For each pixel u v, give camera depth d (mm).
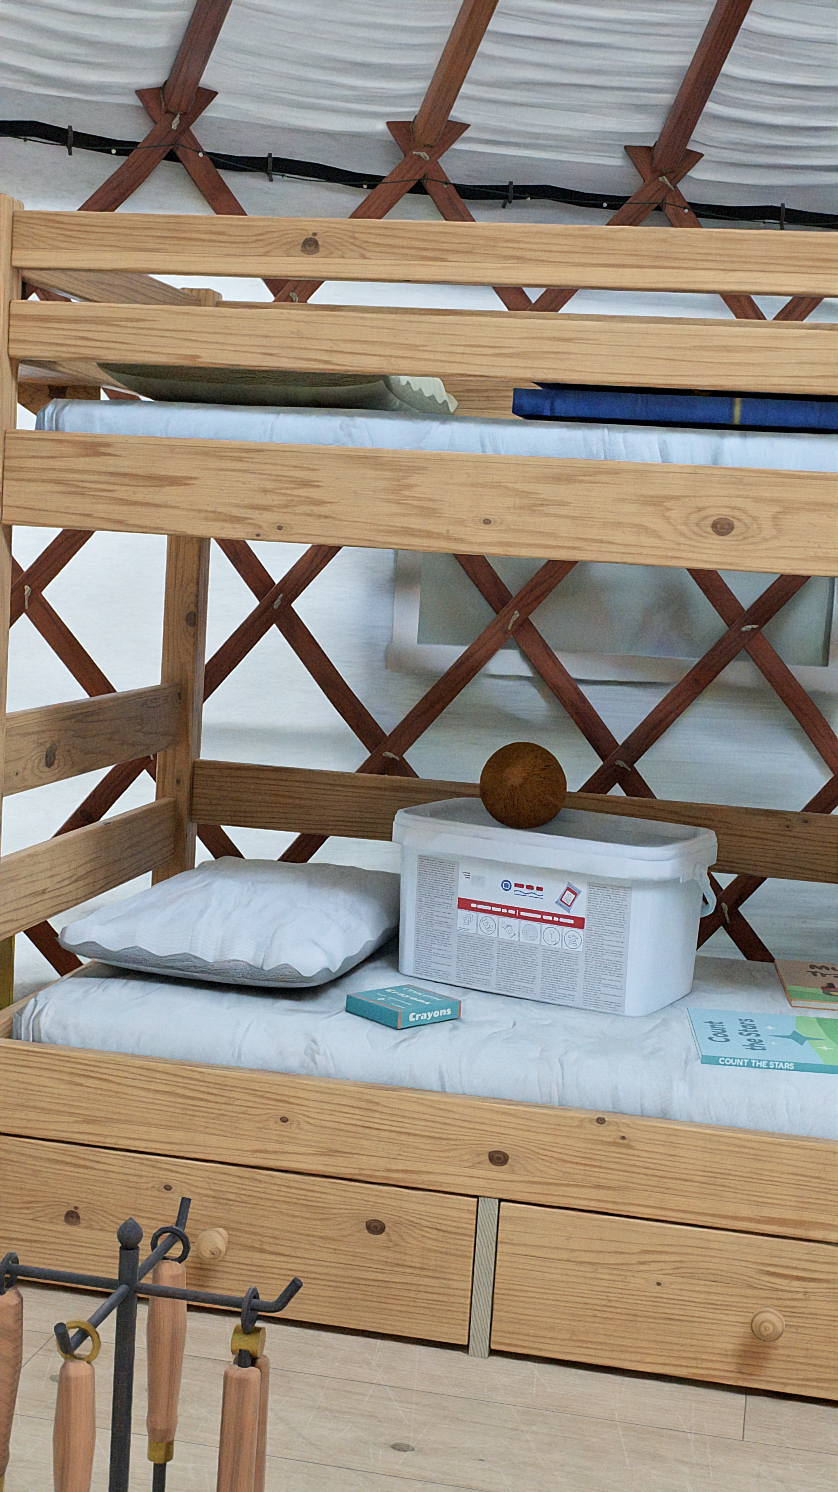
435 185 3082
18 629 2986
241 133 3015
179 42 2829
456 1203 2104
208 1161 2169
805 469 1975
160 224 2060
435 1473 1849
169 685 2815
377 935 2481
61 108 2897
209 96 2941
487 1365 2099
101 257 2078
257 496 2068
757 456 1985
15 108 2869
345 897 2492
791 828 2716
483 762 3264
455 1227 2107
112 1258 2198
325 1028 2189
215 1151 2156
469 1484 1831
